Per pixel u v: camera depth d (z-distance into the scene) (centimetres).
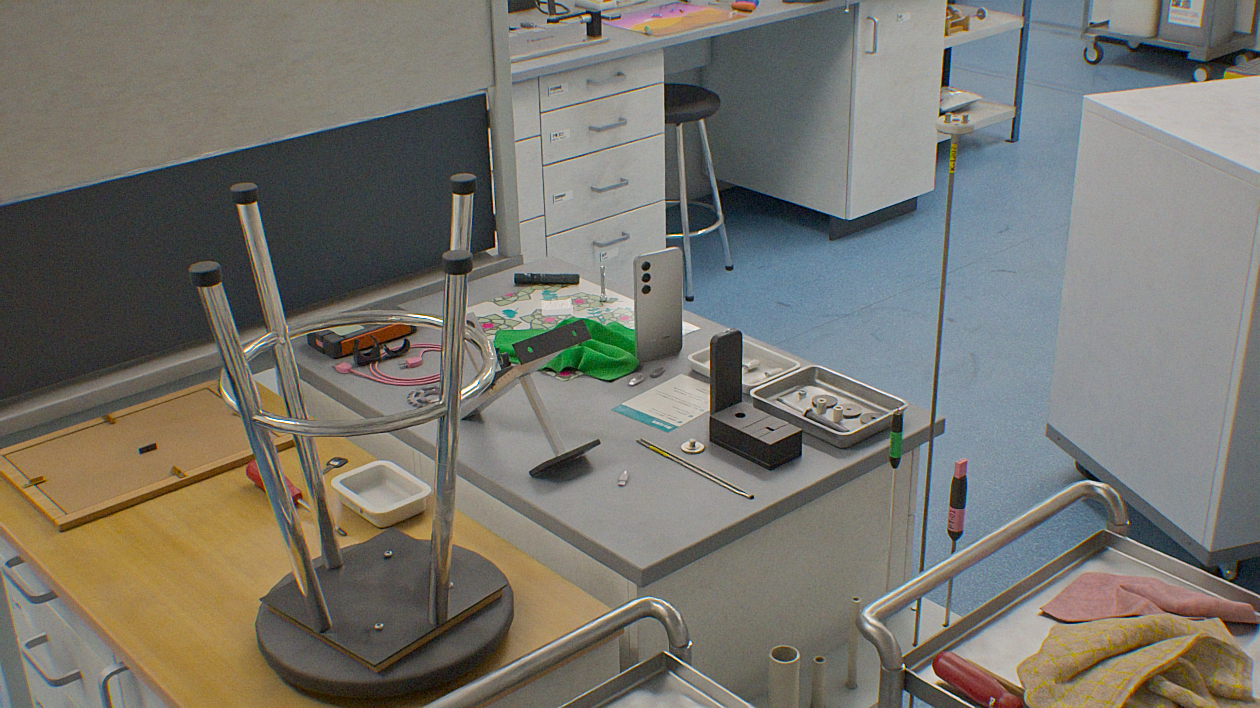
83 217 209.9
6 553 204.8
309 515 188.8
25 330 209.5
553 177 411.8
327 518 166.0
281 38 218.7
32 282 208.0
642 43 413.6
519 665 152.0
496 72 245.7
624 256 439.5
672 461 193.3
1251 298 284.9
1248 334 287.5
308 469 163.8
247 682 158.1
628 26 432.3
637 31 426.4
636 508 182.9
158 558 180.4
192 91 212.1
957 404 400.6
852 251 503.9
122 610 170.6
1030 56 737.8
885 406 204.6
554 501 184.8
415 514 187.8
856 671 193.6
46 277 209.1
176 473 196.5
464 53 240.9
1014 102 607.8
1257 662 157.8
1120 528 177.1
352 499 186.3
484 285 248.7
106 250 213.7
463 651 156.0
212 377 230.8
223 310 135.9
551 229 417.3
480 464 193.6
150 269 219.2
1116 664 149.2
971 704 152.5
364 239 242.4
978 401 402.0
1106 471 340.2
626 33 424.9
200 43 210.6
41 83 197.7
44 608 198.4
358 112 231.3
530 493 186.7
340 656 155.6
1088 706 144.8
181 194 218.7
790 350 433.6
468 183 154.9
